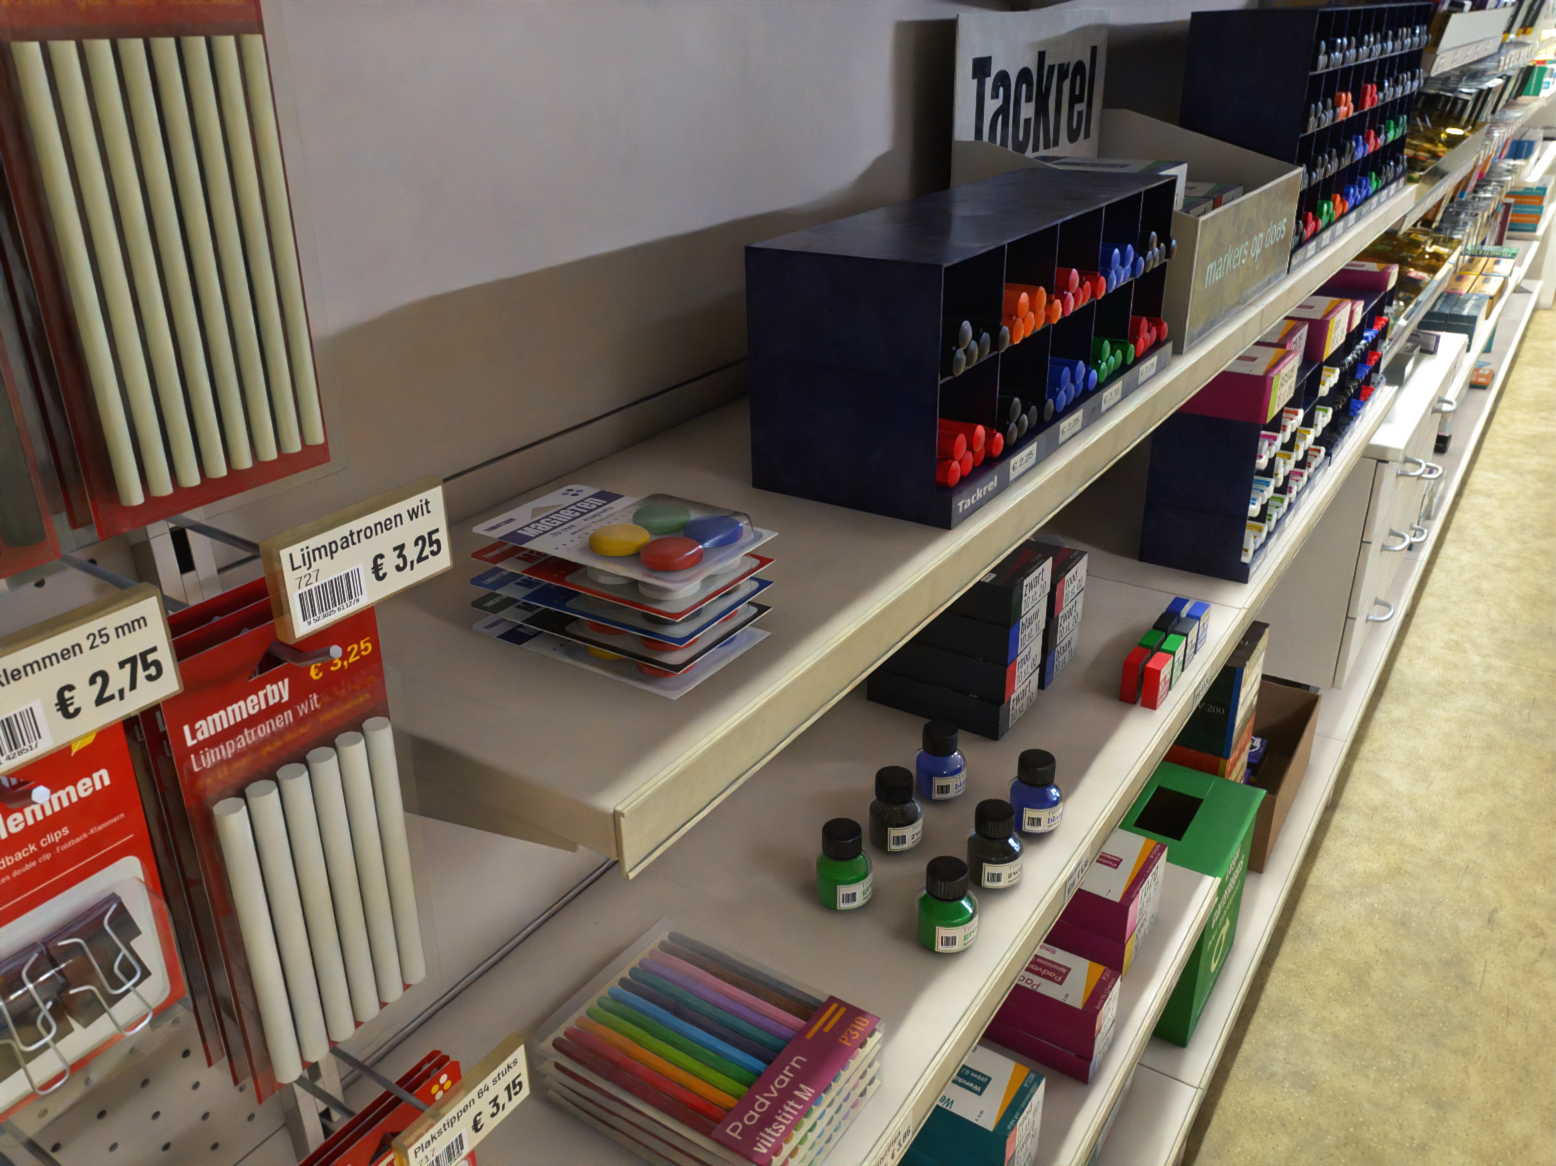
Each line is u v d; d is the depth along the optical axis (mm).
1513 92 4108
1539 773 2648
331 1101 559
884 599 659
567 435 853
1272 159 1369
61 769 381
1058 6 1388
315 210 648
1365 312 1867
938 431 754
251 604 444
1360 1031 1999
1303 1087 1899
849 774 1122
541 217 786
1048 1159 1186
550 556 628
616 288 862
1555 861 2379
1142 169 1129
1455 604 3389
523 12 737
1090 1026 1237
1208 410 1416
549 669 601
